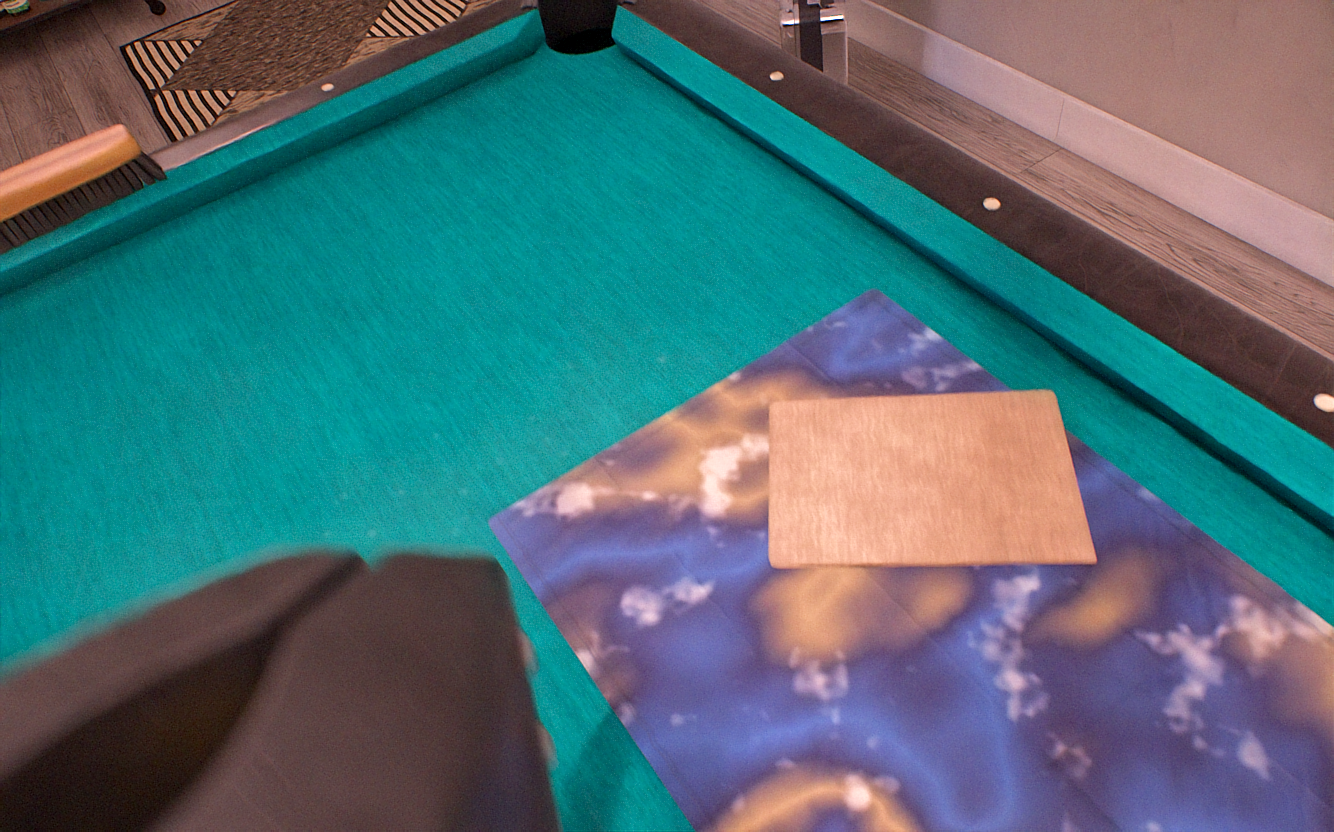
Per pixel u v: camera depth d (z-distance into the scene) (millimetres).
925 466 679
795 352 775
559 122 1050
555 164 999
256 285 942
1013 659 584
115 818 105
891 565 637
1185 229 1842
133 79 2933
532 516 709
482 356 829
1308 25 1508
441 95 1122
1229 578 596
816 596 631
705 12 1083
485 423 777
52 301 976
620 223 919
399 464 763
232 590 128
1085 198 1942
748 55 1006
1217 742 535
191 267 978
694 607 640
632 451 734
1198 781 523
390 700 98
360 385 828
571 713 605
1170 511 632
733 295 831
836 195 893
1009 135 2112
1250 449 609
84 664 110
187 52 2977
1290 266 1741
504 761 98
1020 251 756
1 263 963
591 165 989
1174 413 647
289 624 125
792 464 698
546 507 712
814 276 831
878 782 549
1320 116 1567
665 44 1045
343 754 90
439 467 754
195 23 3106
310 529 734
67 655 112
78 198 985
